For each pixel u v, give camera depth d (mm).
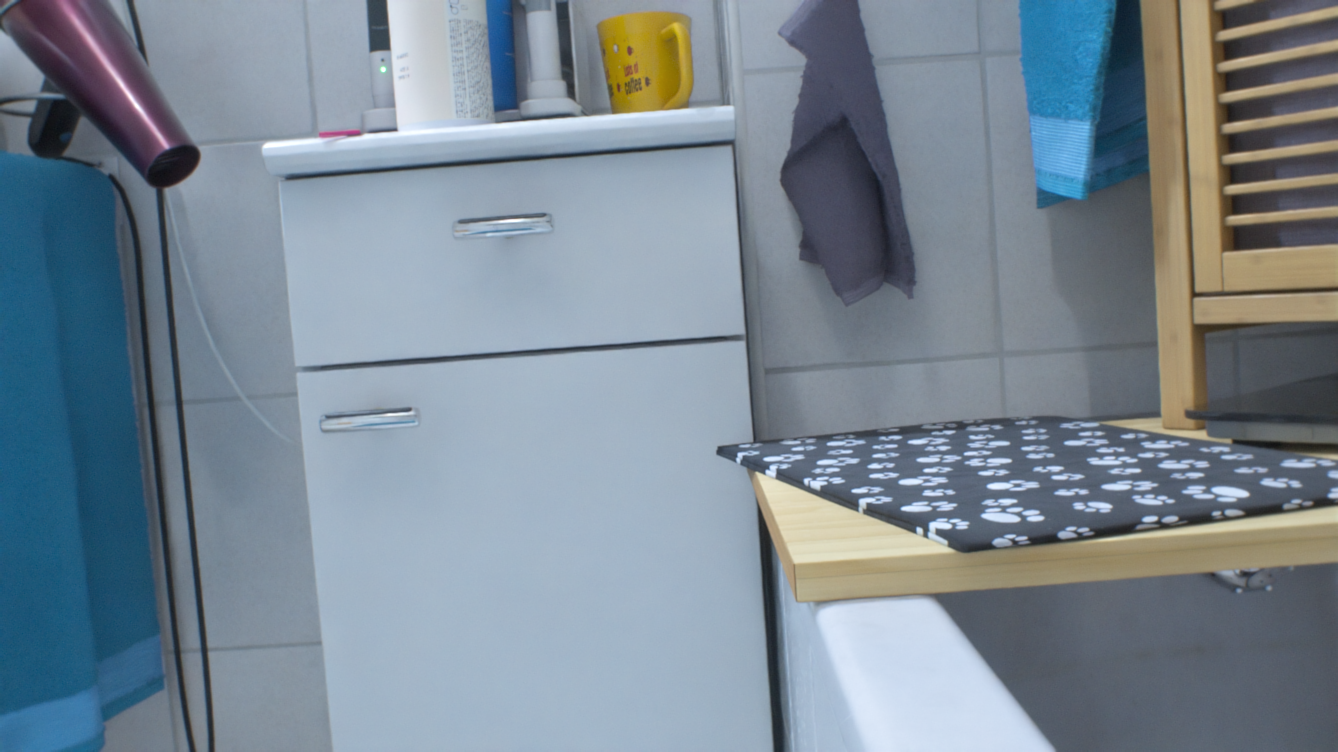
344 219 950
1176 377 861
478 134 921
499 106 1092
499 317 954
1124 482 638
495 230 915
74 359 1120
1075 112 869
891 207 999
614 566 966
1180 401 860
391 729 978
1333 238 790
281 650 1277
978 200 1073
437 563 968
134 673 1191
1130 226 1072
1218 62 821
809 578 546
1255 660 989
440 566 968
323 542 968
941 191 1073
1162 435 796
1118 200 1070
